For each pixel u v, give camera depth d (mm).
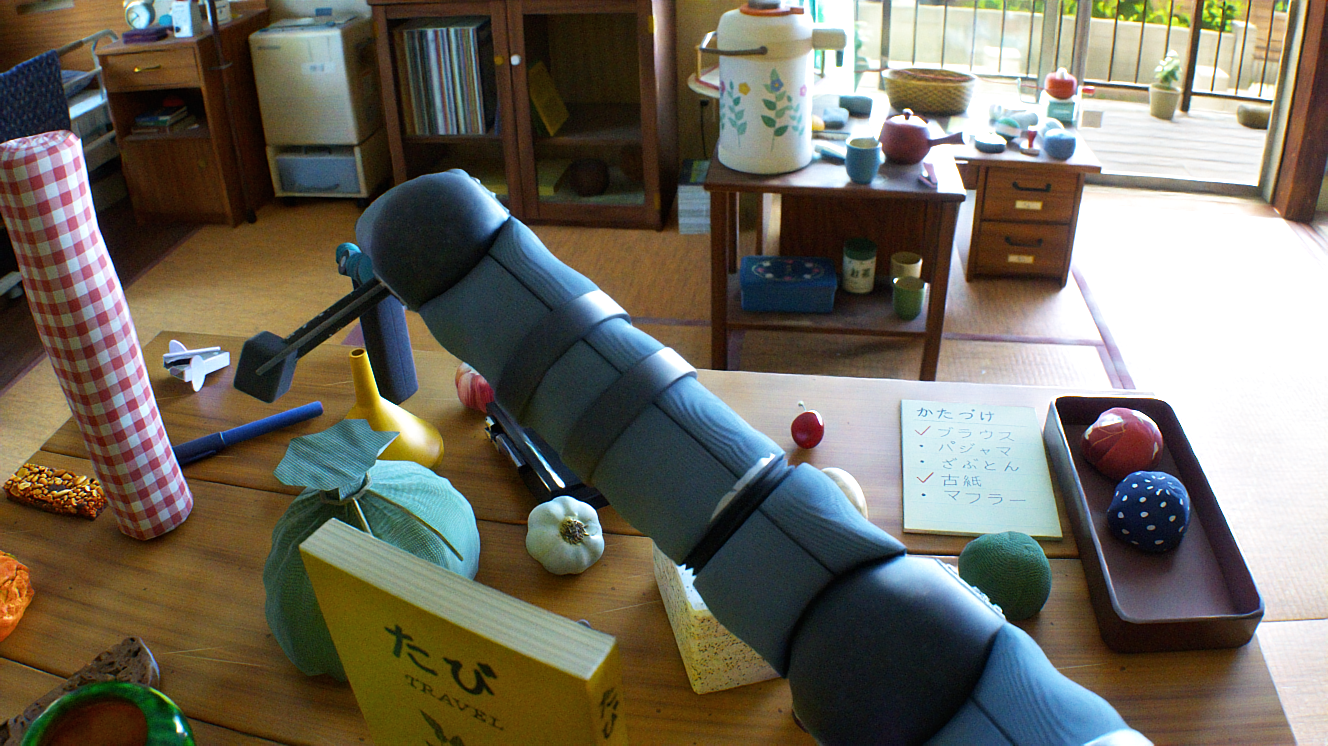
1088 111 2839
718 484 337
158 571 555
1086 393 715
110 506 565
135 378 539
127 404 537
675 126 2812
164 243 2718
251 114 2830
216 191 2734
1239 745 412
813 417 660
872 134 2331
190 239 2738
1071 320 2177
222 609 529
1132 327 2138
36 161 450
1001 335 2125
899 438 676
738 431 353
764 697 477
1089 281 2351
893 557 331
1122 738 241
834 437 681
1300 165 2609
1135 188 2904
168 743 282
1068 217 2234
